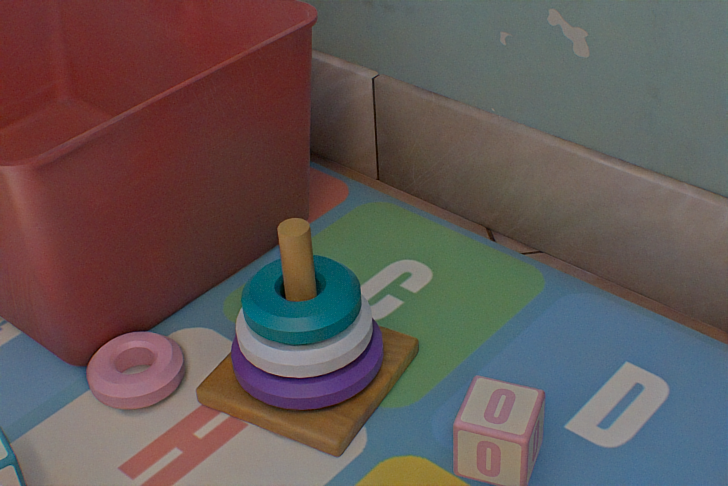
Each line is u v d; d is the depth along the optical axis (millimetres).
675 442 656
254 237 810
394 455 659
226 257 794
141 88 957
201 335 759
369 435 673
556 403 688
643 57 690
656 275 755
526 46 750
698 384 695
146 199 702
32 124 1013
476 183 833
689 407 679
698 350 721
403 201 889
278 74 752
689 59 668
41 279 679
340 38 876
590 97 734
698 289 736
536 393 633
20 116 1012
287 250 644
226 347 747
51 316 703
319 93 909
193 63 888
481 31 771
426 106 829
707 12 644
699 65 665
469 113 803
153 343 721
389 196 889
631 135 726
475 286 788
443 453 658
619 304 763
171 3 873
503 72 776
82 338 715
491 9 755
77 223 664
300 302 657
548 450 656
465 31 781
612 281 786
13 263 695
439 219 859
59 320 703
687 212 710
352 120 897
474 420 618
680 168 712
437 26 797
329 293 663
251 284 674
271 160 787
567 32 720
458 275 800
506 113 793
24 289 709
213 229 769
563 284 785
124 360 725
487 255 818
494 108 799
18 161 616
